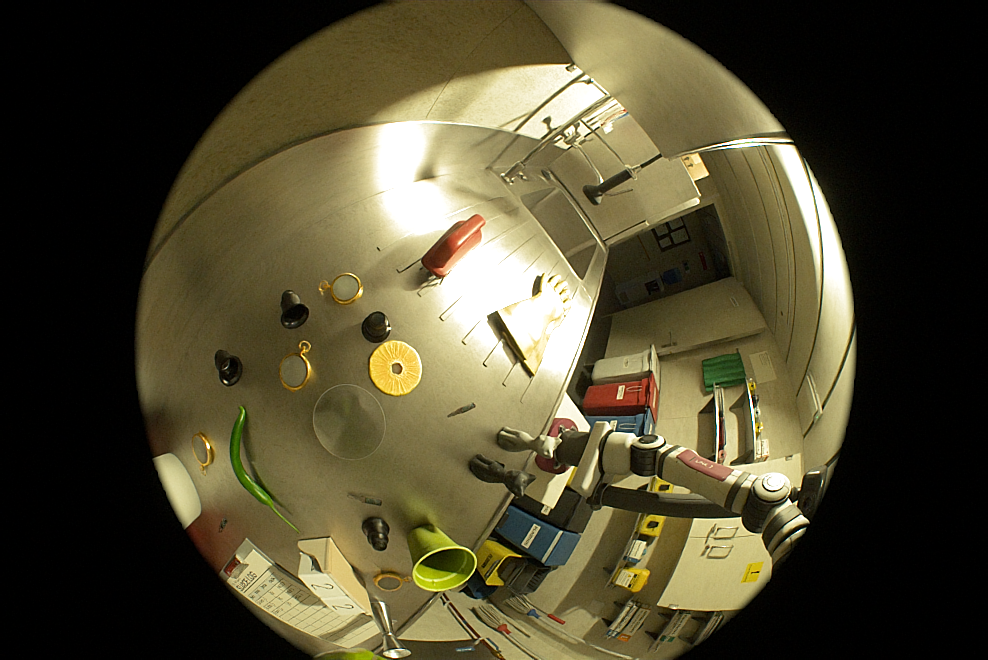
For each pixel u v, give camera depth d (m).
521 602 0.611
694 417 0.973
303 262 0.198
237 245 0.088
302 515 0.126
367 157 0.178
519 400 0.387
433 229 0.344
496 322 0.390
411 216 0.320
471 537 0.262
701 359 1.196
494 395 0.356
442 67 0.085
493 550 0.884
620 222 0.858
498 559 0.800
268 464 0.121
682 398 1.158
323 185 0.159
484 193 0.455
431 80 0.104
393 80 0.076
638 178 0.626
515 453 0.357
